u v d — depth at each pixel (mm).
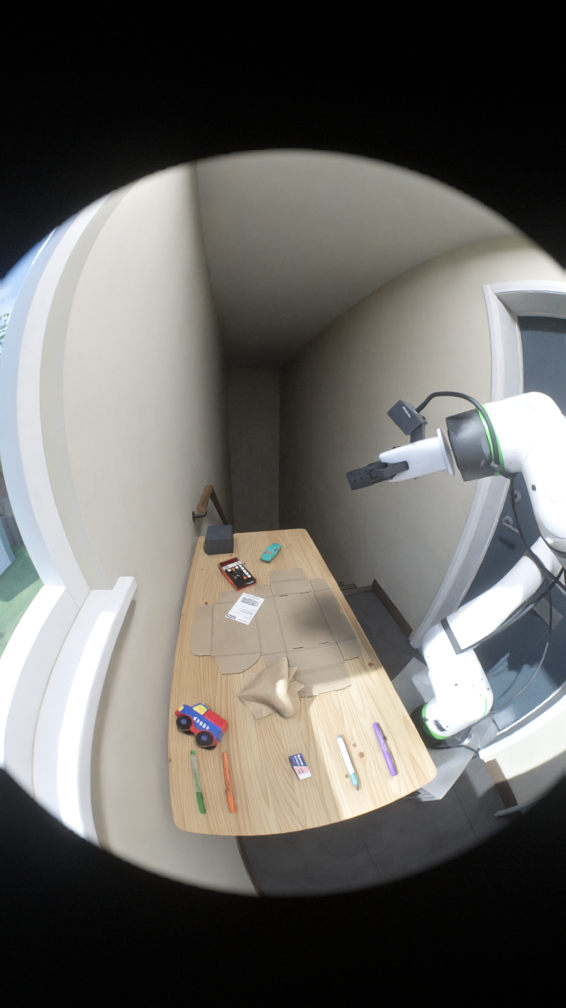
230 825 141
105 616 260
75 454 225
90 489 269
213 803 184
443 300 639
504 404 183
